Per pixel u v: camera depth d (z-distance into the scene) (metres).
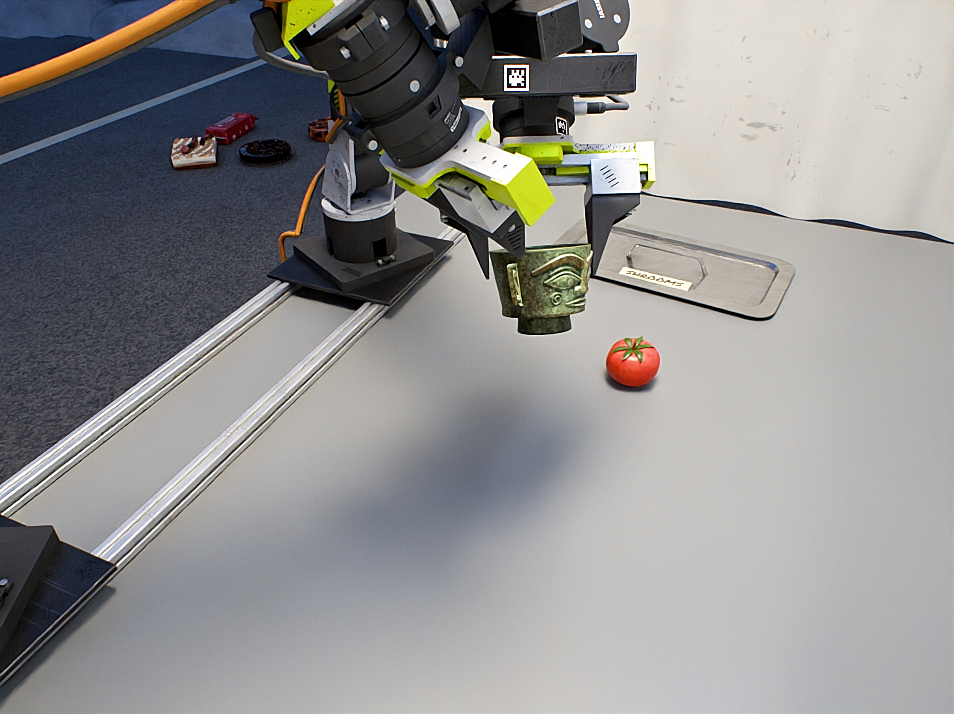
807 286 0.993
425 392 0.807
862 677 0.531
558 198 1.239
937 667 0.537
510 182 0.391
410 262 0.976
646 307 0.951
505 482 0.694
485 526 0.649
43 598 0.558
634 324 0.918
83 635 0.562
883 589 0.593
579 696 0.520
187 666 0.541
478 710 0.512
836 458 0.718
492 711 0.512
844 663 0.540
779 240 1.107
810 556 0.621
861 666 0.538
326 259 0.975
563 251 0.541
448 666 0.540
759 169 1.179
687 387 0.812
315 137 3.647
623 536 0.639
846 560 0.617
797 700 0.517
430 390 0.810
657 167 1.224
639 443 0.737
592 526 0.649
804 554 0.622
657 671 0.536
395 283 0.952
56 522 0.655
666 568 0.611
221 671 0.537
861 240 1.106
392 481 0.695
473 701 0.518
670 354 0.864
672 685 0.527
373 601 0.586
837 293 0.978
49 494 0.683
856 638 0.557
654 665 0.540
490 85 0.502
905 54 1.016
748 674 0.534
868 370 0.837
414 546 0.631
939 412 0.775
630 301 0.963
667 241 1.096
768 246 1.091
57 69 0.338
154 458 0.723
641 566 0.613
